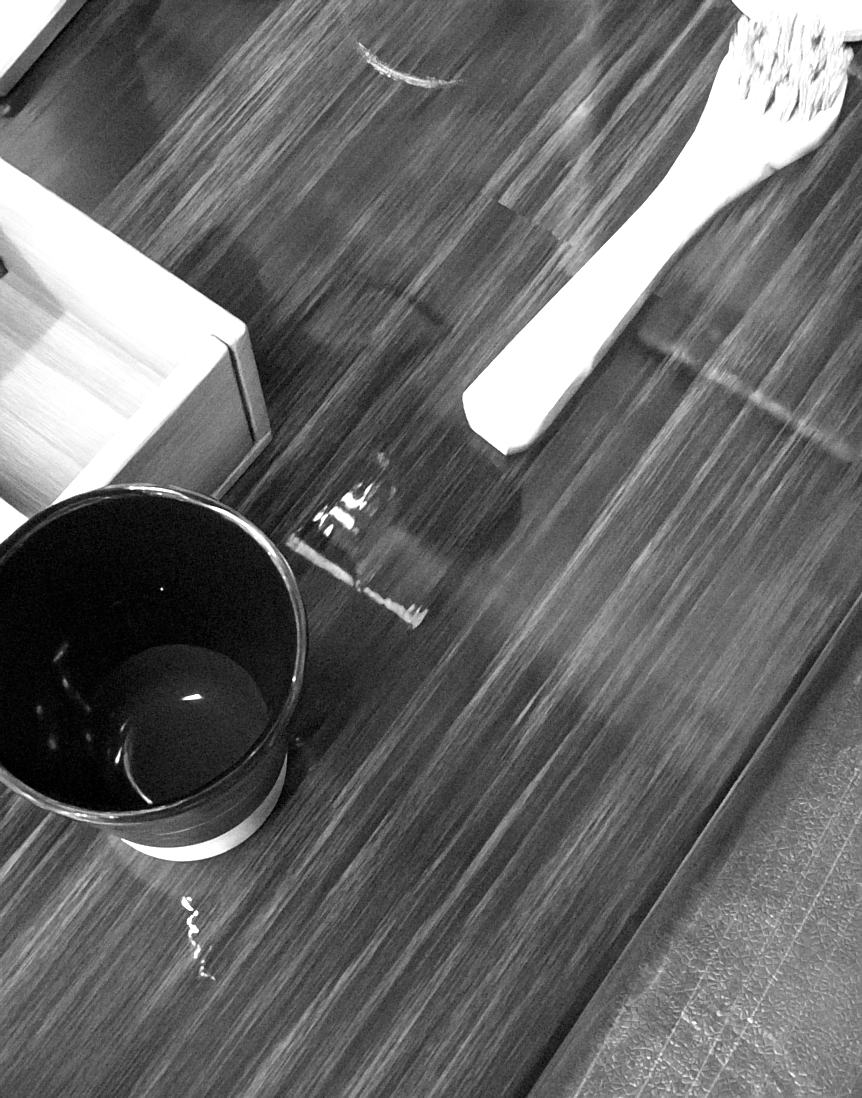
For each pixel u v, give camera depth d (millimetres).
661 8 637
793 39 602
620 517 565
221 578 483
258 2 642
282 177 614
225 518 460
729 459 572
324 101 625
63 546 469
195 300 516
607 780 534
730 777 534
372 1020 510
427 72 629
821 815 838
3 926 522
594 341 574
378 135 620
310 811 532
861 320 589
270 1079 504
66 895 525
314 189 612
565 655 549
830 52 594
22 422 573
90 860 528
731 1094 792
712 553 560
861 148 614
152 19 640
